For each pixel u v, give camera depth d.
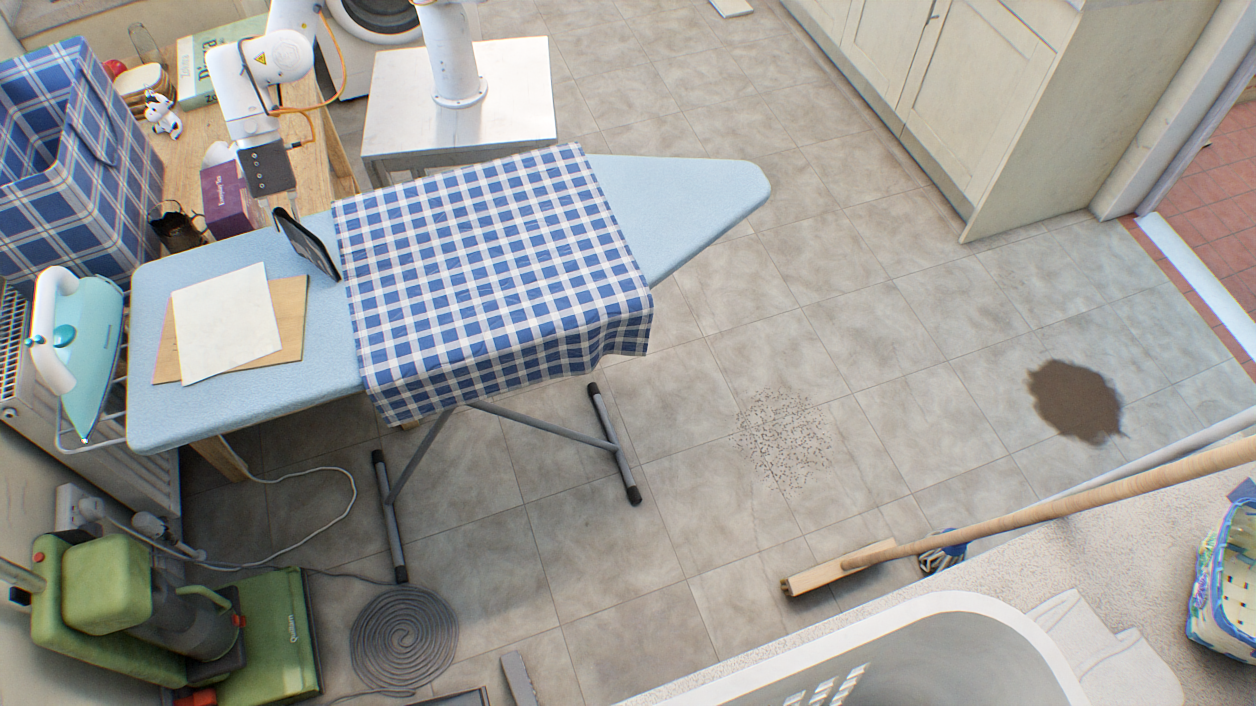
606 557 1.793
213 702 1.488
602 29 2.971
